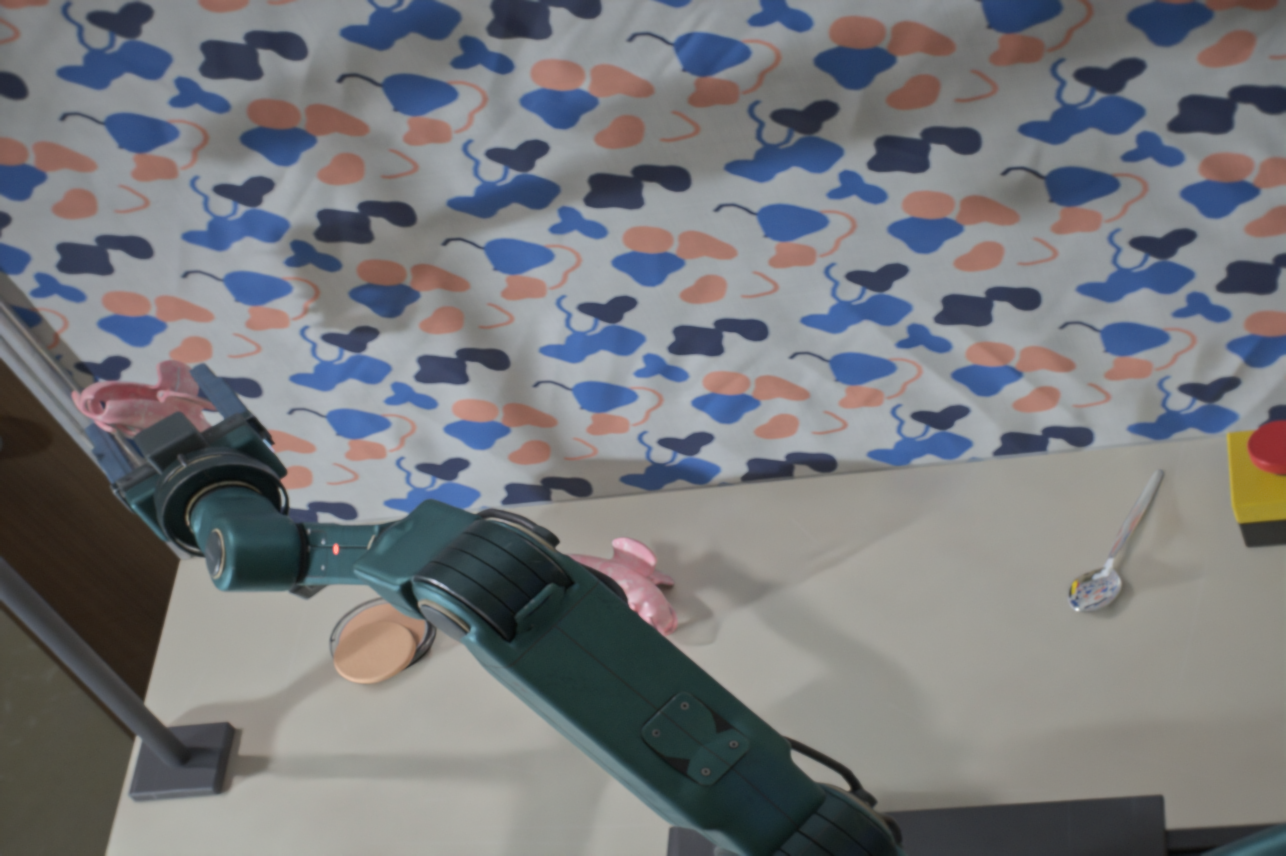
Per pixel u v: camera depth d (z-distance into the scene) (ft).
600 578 4.815
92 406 5.861
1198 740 5.816
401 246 5.934
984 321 6.020
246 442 5.490
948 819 5.669
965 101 5.450
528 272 5.980
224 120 5.636
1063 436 6.353
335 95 5.552
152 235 5.958
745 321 6.074
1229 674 5.901
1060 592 6.152
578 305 6.064
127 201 5.869
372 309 6.123
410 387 6.356
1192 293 5.897
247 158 5.729
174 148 5.718
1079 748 5.877
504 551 4.662
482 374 6.297
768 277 5.942
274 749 6.445
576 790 6.144
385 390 6.372
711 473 6.566
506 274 5.990
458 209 5.820
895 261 5.870
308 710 6.494
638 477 6.599
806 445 6.447
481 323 6.140
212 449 5.455
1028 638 6.094
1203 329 5.996
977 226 5.760
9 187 5.856
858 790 4.956
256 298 6.117
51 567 7.514
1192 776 5.764
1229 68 5.330
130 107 5.622
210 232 5.936
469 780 6.239
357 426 6.498
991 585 6.214
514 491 6.682
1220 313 5.947
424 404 6.408
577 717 4.693
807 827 4.830
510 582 4.646
